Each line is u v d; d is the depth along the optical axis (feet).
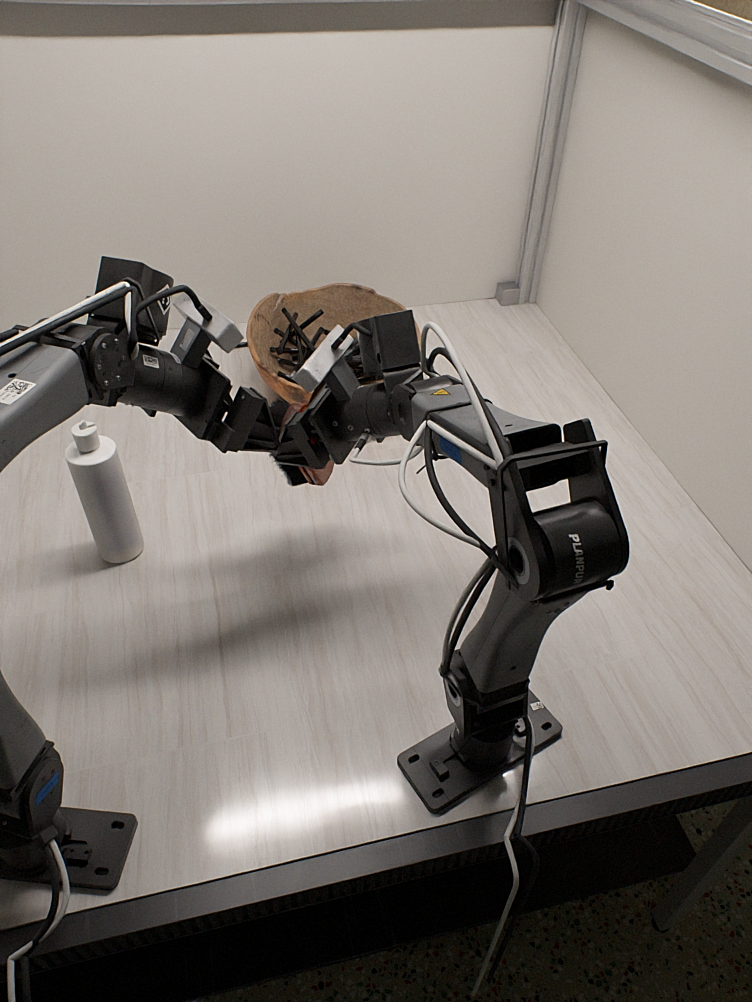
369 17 4.025
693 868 4.131
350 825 2.612
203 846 2.551
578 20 4.161
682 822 5.193
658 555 3.584
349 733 2.863
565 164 4.644
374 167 4.570
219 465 3.984
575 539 1.784
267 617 3.255
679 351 3.798
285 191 4.541
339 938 3.930
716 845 3.876
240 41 3.960
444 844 2.583
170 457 4.020
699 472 3.784
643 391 4.167
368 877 2.538
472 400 1.815
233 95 4.126
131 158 4.219
